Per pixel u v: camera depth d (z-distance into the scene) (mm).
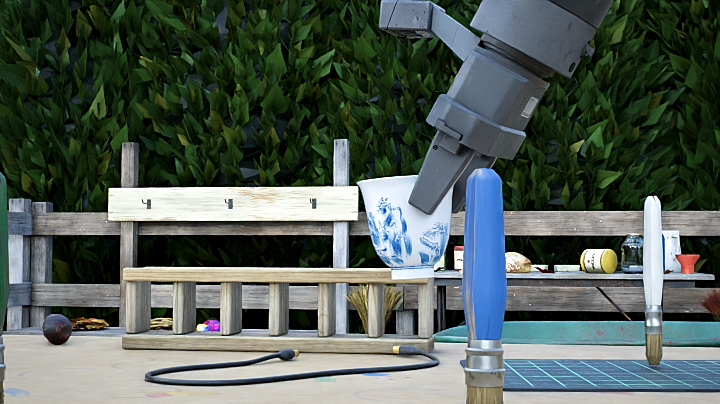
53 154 7139
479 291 611
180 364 999
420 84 7083
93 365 988
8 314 6458
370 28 7208
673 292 5886
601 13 775
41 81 7160
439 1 7346
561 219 6007
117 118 7211
